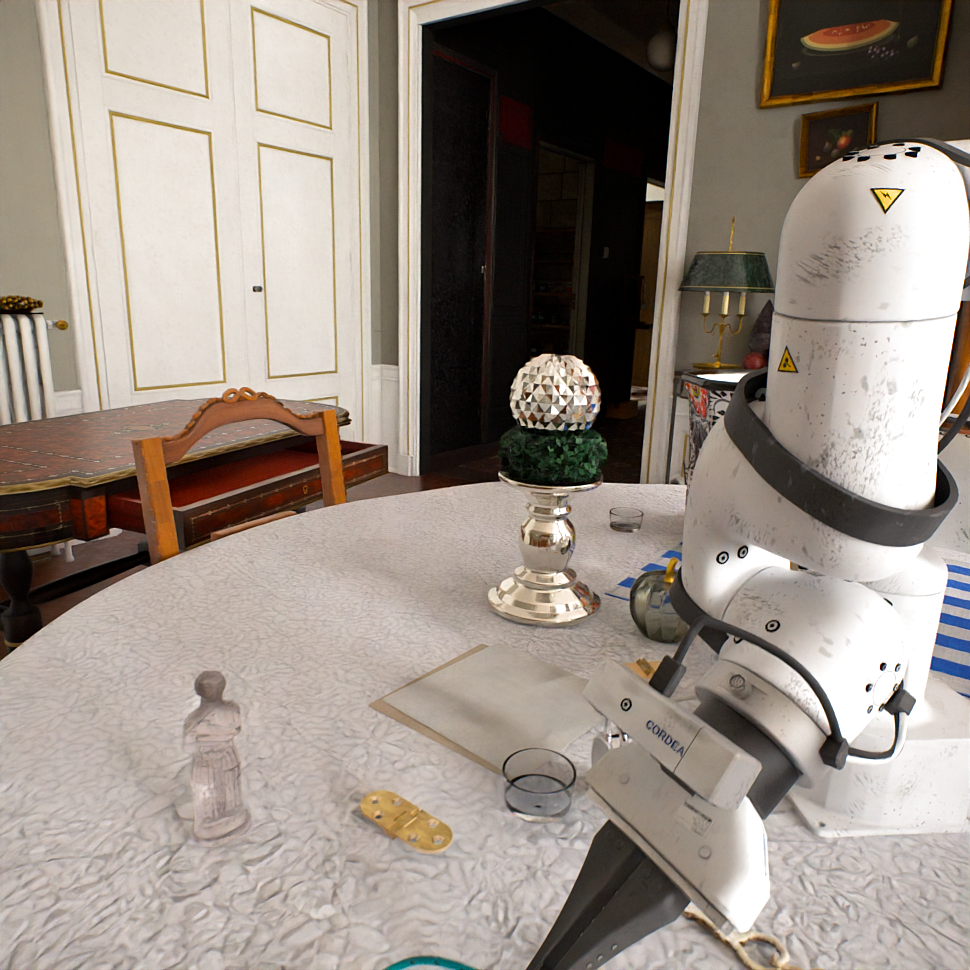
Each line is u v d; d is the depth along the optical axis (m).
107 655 0.752
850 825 0.531
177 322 3.433
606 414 6.991
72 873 0.473
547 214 7.338
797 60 2.905
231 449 1.632
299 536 1.122
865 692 0.382
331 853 0.498
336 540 1.114
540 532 0.854
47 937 0.426
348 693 0.695
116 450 1.557
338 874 0.480
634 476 4.713
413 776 0.579
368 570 1.000
